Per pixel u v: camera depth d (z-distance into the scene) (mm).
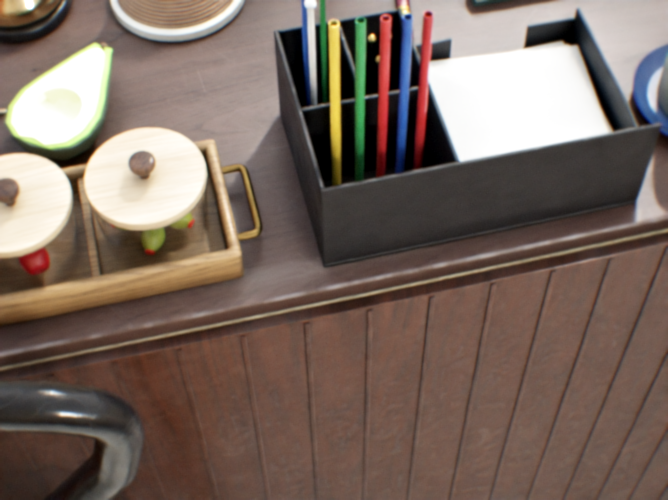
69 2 990
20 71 958
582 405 1089
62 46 972
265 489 1079
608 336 980
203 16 963
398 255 851
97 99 893
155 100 937
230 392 910
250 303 833
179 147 822
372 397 972
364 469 1091
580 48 910
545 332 947
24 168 815
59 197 801
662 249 879
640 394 1101
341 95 902
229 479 1046
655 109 912
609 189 846
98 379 849
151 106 933
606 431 1159
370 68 856
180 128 920
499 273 863
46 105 905
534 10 981
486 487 1209
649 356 1034
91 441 927
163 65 957
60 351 827
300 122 804
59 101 907
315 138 841
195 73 951
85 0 1001
